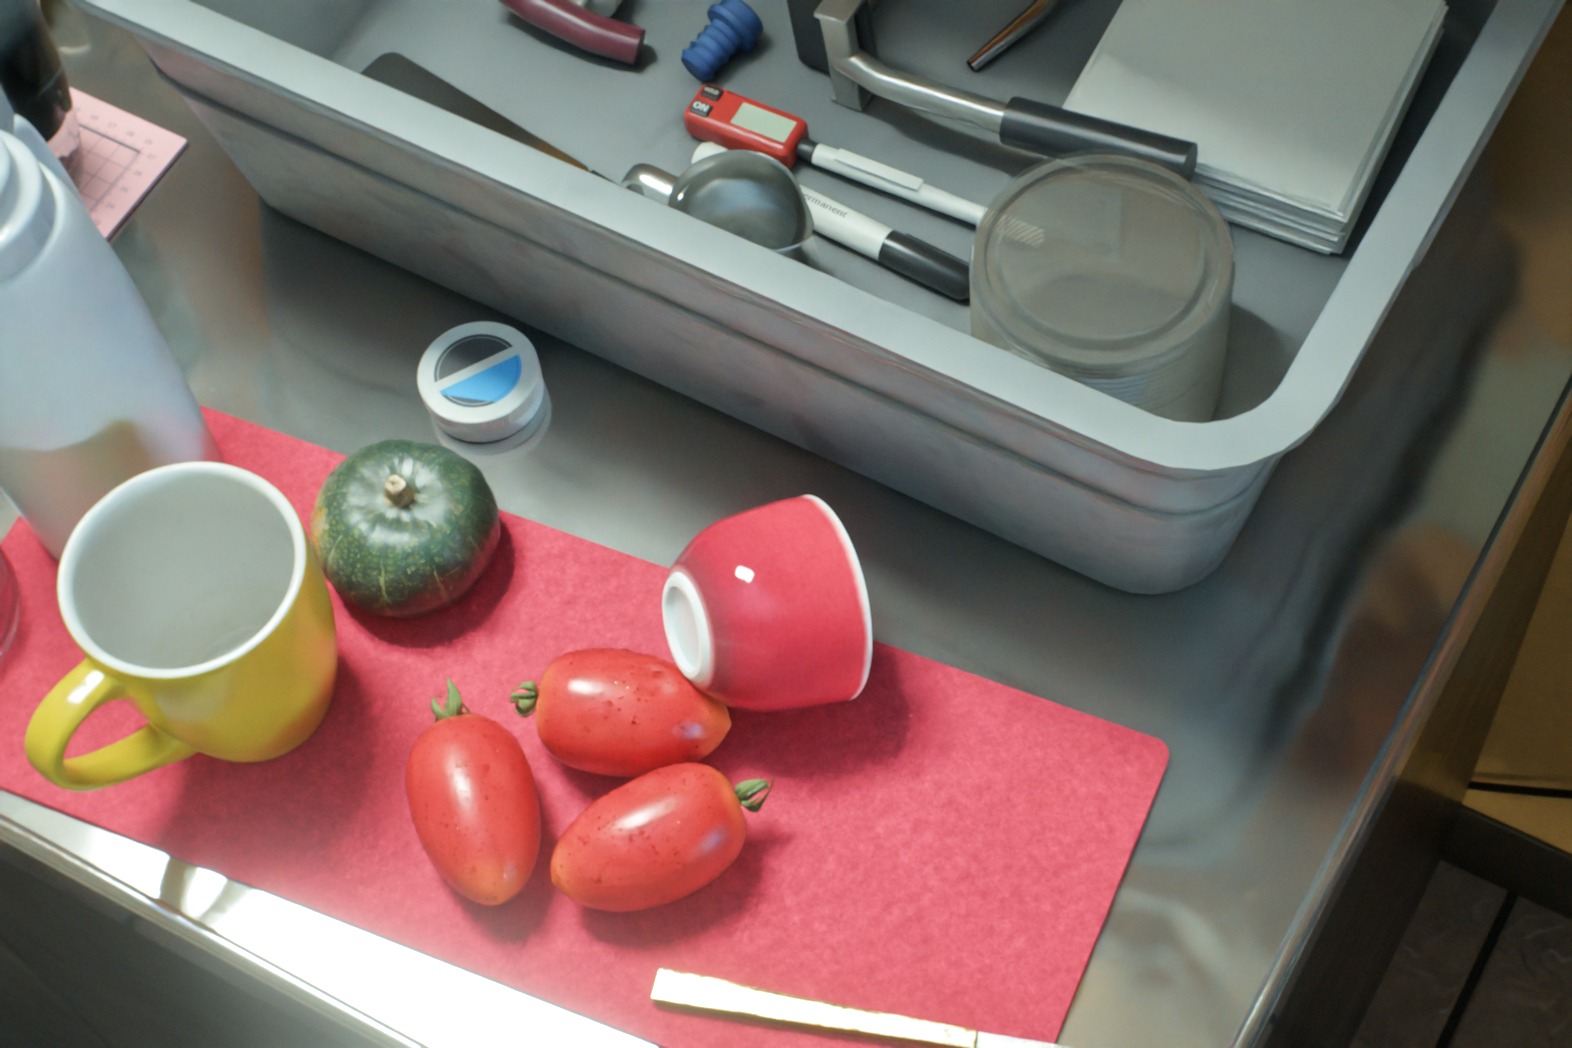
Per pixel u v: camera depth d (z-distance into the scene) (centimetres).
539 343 109.5
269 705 94.2
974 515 102.7
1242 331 107.9
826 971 95.3
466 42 117.0
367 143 99.3
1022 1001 94.5
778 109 112.6
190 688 90.9
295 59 94.8
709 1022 94.5
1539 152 112.2
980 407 92.2
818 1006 93.9
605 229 90.9
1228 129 109.0
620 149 113.7
